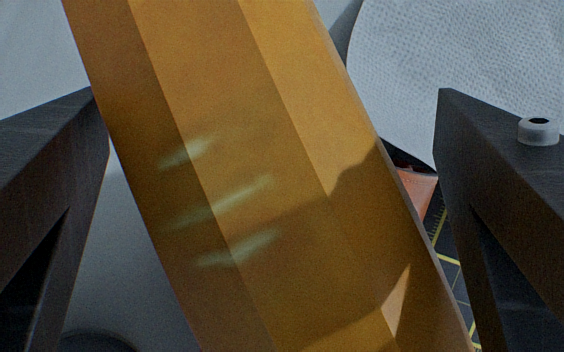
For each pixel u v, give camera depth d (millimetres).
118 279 387
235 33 126
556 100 416
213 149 125
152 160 129
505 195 118
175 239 130
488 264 127
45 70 374
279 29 130
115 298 388
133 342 391
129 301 389
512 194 115
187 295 131
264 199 125
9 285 120
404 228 133
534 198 108
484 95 409
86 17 131
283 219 125
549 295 106
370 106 380
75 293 384
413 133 390
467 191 133
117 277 387
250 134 126
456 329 135
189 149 125
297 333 126
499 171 120
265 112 126
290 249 125
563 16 413
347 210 127
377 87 390
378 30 396
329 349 126
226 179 125
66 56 375
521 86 412
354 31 391
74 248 131
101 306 387
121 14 127
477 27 405
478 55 406
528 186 110
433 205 410
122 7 127
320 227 126
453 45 404
